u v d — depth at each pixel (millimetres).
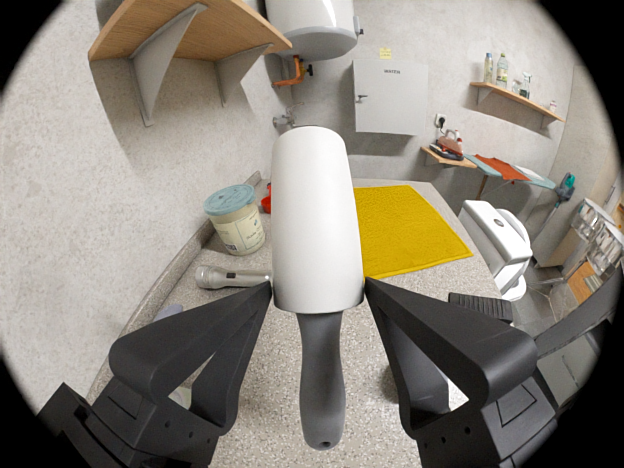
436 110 864
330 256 77
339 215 83
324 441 62
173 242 337
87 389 83
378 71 728
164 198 308
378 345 201
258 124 675
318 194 83
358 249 87
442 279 260
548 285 644
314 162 87
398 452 81
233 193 348
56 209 102
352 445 102
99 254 173
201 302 287
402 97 784
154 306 260
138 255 250
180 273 337
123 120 185
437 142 956
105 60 106
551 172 616
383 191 528
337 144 97
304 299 73
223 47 273
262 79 644
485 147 864
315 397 72
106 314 169
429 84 772
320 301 72
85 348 113
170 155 308
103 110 143
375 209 456
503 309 154
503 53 341
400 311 51
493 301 174
